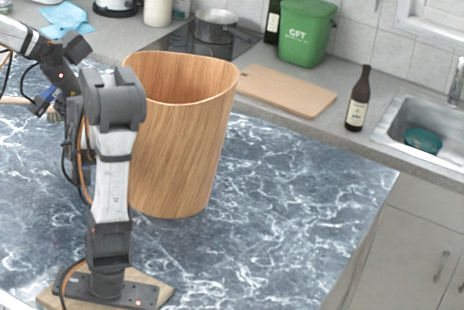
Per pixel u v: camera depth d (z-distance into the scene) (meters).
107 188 1.212
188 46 2.448
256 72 2.252
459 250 1.800
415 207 1.858
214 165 1.529
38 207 1.594
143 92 1.156
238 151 1.814
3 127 1.907
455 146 2.109
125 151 1.184
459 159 2.106
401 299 1.989
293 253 1.449
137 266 1.419
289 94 2.118
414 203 1.856
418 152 1.842
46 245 1.477
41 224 1.539
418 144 2.168
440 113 2.113
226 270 1.406
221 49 2.434
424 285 1.918
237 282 1.373
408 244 1.913
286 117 2.020
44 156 1.782
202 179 1.520
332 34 2.407
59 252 1.457
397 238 1.932
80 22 2.605
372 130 1.959
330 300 2.171
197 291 1.352
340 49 2.409
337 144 1.941
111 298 1.292
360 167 1.748
